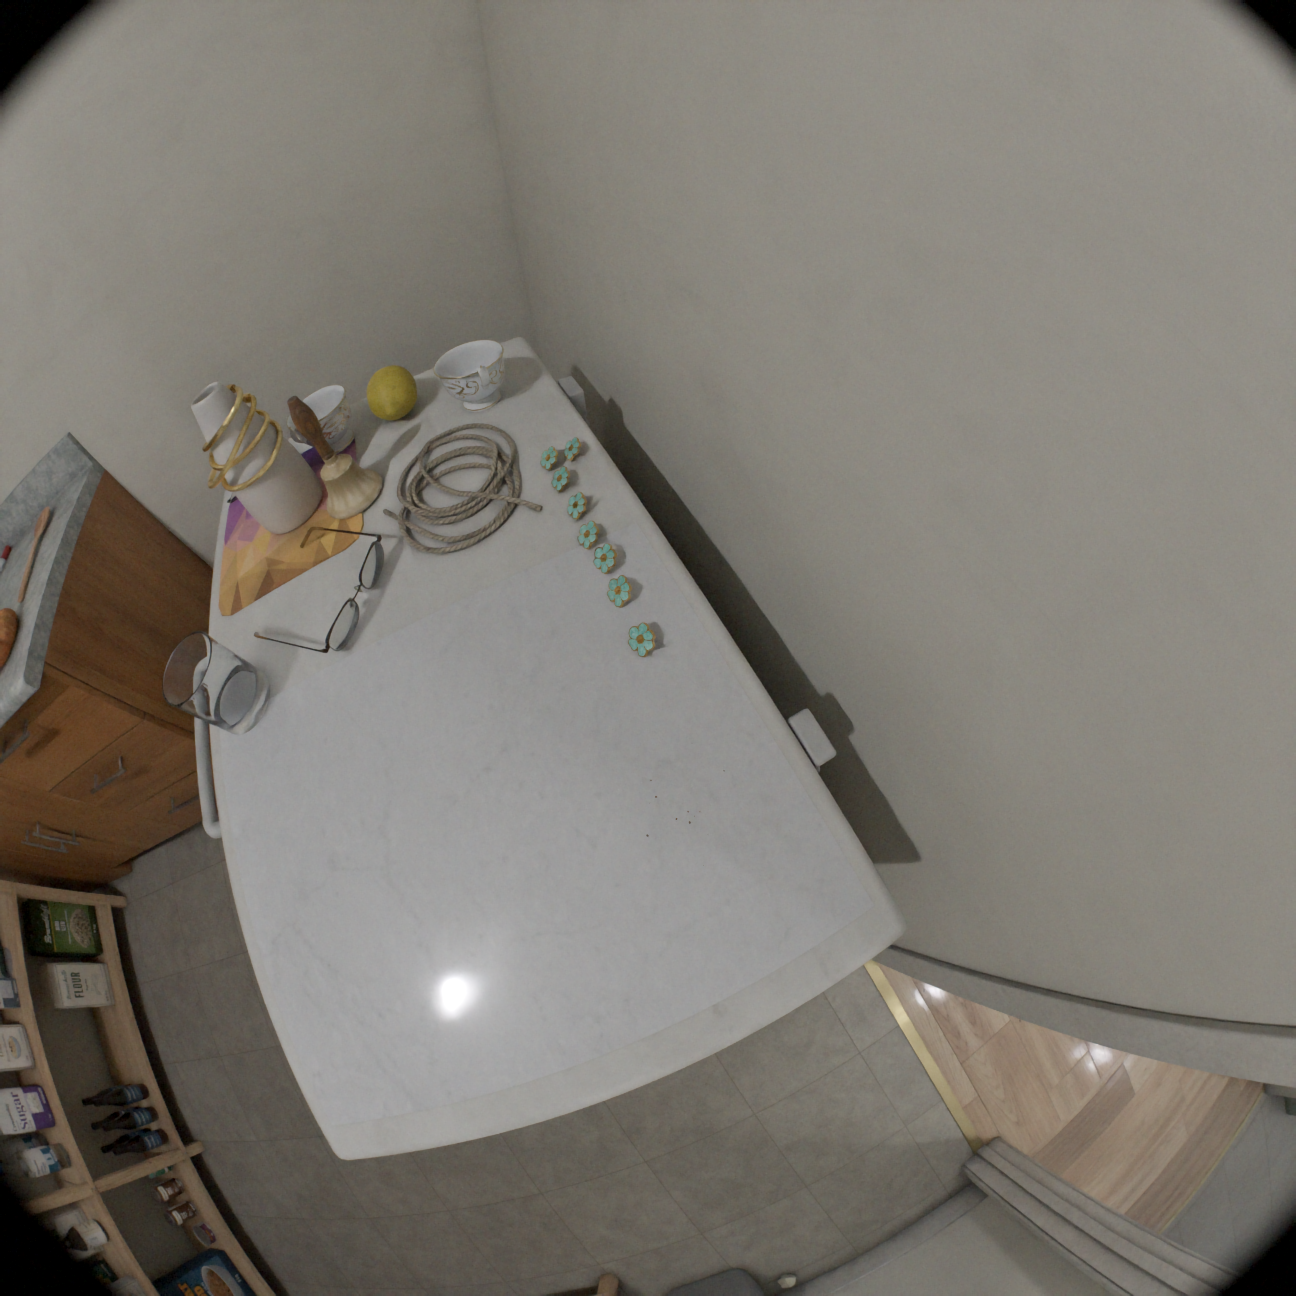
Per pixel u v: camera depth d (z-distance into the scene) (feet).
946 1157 2.196
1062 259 0.391
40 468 1.459
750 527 1.710
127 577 2.105
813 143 0.597
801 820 1.149
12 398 1.015
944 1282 1.073
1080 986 0.817
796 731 1.294
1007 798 0.983
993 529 0.765
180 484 2.527
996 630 0.857
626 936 1.023
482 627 1.395
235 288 1.794
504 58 1.236
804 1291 1.519
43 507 1.637
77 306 1.060
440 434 1.776
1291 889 0.280
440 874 1.075
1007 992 1.119
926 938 1.665
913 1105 2.516
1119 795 0.651
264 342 2.218
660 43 0.644
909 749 1.342
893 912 1.036
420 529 1.547
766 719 1.274
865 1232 1.885
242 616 1.423
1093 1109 2.106
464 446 1.739
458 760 1.214
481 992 0.942
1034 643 0.771
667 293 1.392
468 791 1.177
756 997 0.952
